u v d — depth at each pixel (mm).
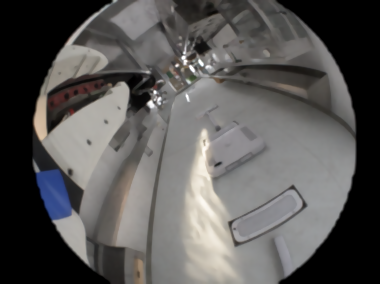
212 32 1373
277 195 587
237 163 910
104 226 460
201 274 435
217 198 841
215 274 407
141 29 1486
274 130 944
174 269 512
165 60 5741
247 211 643
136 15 958
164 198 1109
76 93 376
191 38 1175
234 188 824
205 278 402
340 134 409
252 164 876
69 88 335
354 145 218
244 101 1617
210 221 725
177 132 2212
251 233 512
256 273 305
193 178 1137
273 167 740
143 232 763
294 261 216
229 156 950
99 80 595
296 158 650
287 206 487
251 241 485
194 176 1150
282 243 335
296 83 574
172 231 784
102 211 545
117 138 982
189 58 3485
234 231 575
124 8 611
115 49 1050
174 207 970
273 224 471
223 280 352
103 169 789
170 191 1149
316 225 286
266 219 515
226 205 758
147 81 1817
